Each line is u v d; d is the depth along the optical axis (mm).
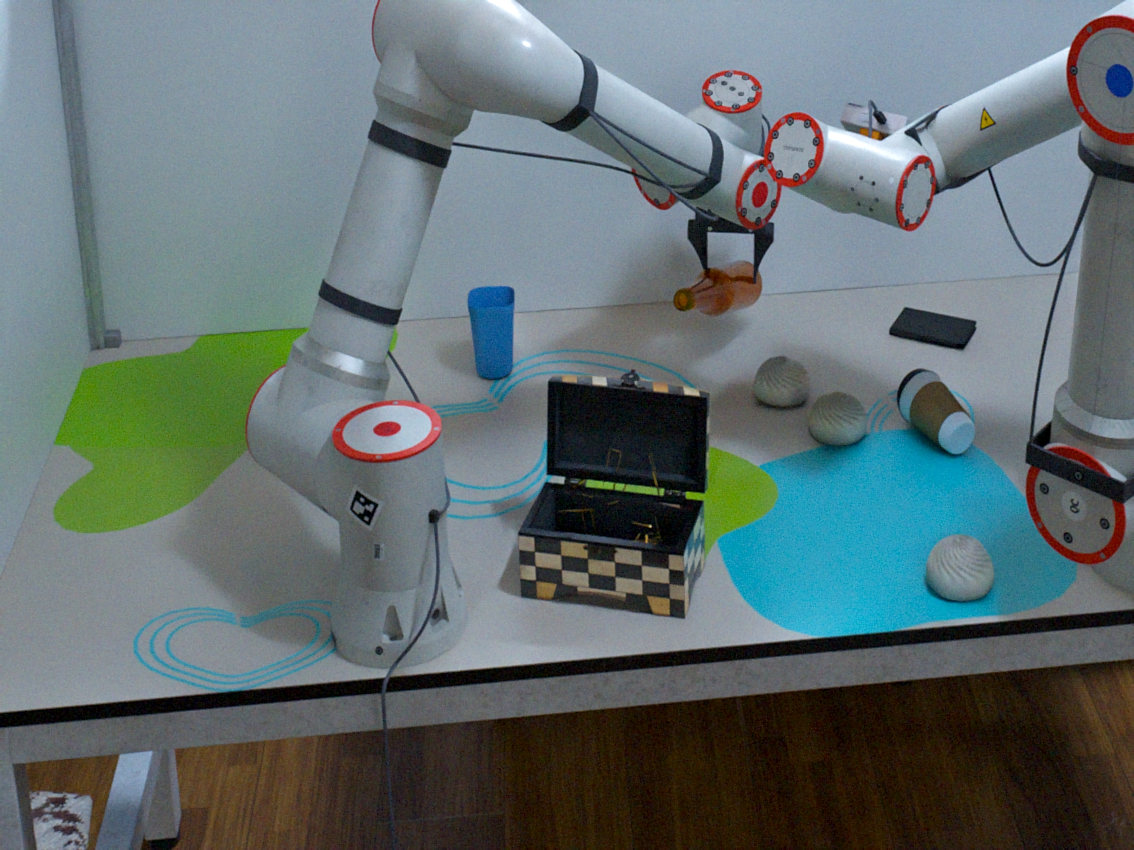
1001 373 2548
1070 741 3023
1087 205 1893
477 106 2060
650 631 2047
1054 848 2808
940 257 2789
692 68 2669
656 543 2154
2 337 2211
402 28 2105
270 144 2628
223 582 2144
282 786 2961
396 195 2091
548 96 2042
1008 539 2193
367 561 1986
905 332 2639
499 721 3093
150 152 2611
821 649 2036
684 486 2144
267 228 2659
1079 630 2079
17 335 2276
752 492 2293
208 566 2173
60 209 2517
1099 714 3081
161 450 2407
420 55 2083
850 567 2148
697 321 2701
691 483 2143
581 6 2627
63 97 2557
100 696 1964
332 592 2123
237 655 2022
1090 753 2996
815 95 2701
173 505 2291
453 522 2246
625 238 2725
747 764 2988
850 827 2856
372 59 2613
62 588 2139
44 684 1984
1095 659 2091
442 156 2116
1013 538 2194
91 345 2653
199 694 1966
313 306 2697
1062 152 2768
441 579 2024
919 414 2379
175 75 2587
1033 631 2061
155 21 2564
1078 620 2064
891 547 2183
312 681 1980
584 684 2026
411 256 2114
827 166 2159
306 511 2273
